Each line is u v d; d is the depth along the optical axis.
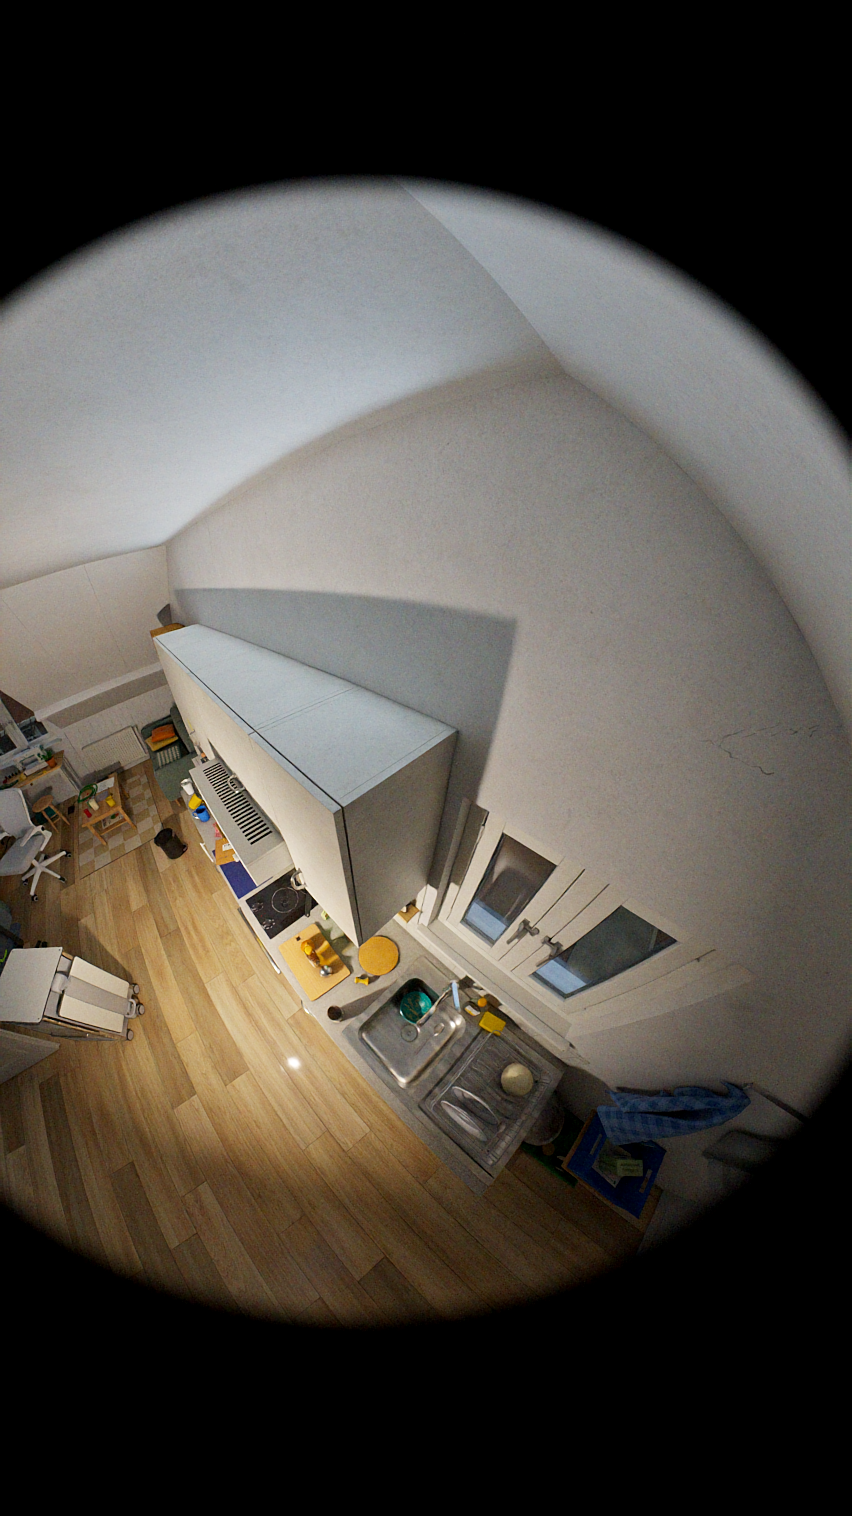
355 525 0.557
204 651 1.221
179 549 1.555
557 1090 0.974
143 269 0.069
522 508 0.330
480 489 0.355
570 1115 0.960
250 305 0.123
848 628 0.083
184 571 1.646
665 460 0.186
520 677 0.461
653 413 0.135
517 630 0.428
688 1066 0.398
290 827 0.724
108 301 0.083
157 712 4.042
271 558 0.847
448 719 0.625
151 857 2.757
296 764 0.545
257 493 0.742
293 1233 0.684
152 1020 1.565
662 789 0.344
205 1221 0.680
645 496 0.220
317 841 0.590
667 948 0.460
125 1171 0.798
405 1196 0.834
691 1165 0.420
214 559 1.193
